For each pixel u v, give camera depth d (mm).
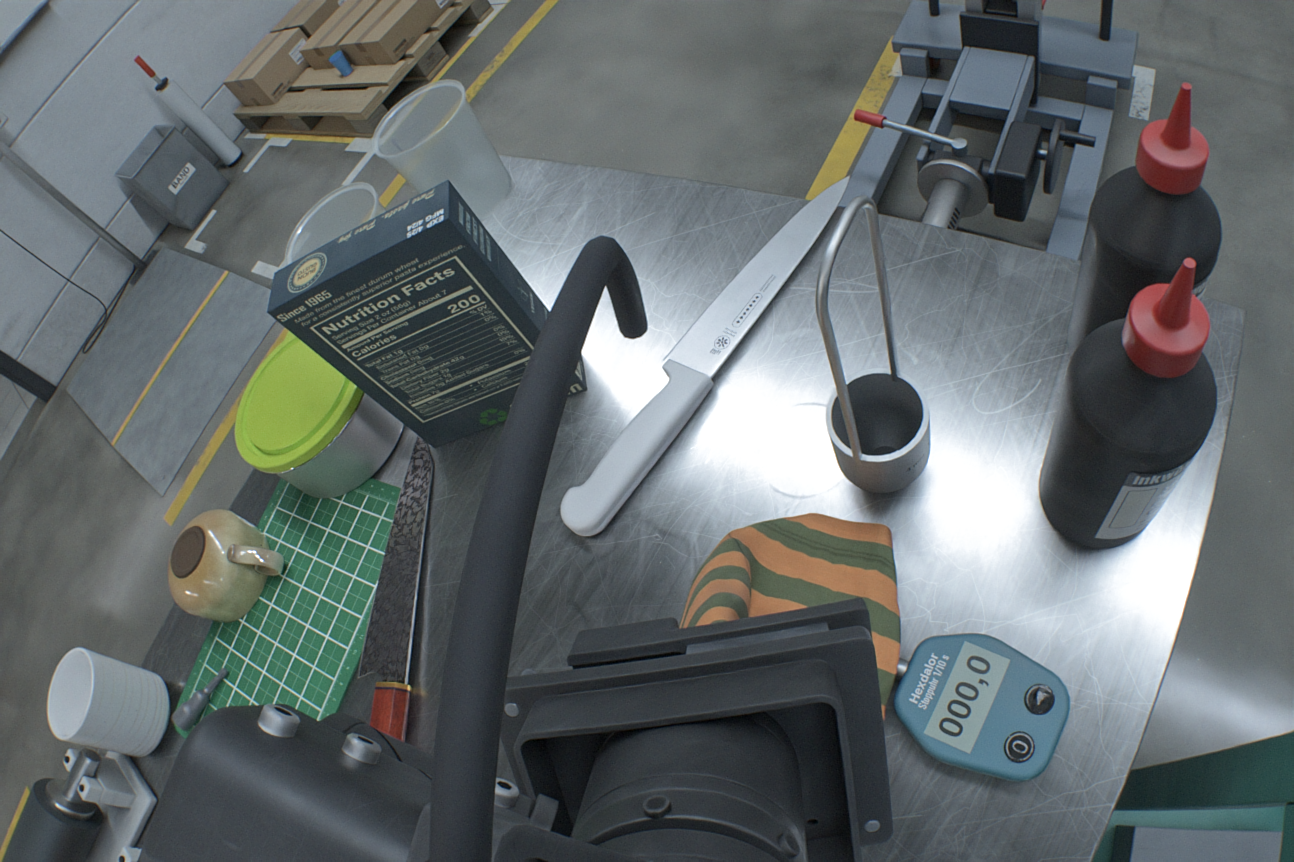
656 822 139
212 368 2379
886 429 431
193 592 537
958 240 486
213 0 2977
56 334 2909
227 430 2203
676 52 2234
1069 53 1435
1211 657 977
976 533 395
